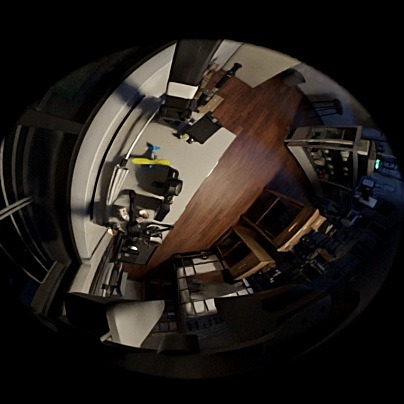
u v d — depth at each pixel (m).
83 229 0.388
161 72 0.135
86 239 0.429
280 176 1.342
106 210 0.386
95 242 0.584
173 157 0.363
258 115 0.809
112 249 1.452
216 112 0.761
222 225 1.610
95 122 0.190
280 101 0.674
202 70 0.058
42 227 0.904
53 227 0.978
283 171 1.303
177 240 1.594
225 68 0.370
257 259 1.029
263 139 0.996
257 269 1.091
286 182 1.429
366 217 1.527
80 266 0.486
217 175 1.166
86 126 0.180
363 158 0.288
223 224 1.603
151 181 0.395
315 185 1.417
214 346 0.914
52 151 0.533
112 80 0.096
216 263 1.584
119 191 0.385
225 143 0.365
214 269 1.475
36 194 0.665
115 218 0.443
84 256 0.483
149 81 0.152
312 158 0.938
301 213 0.835
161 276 2.225
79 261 0.472
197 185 0.445
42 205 0.769
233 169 1.159
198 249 1.827
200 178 0.430
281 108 0.742
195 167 0.401
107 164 0.316
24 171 0.438
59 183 0.236
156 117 0.264
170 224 0.526
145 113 0.246
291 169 1.311
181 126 0.296
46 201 0.774
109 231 0.418
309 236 1.923
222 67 0.367
